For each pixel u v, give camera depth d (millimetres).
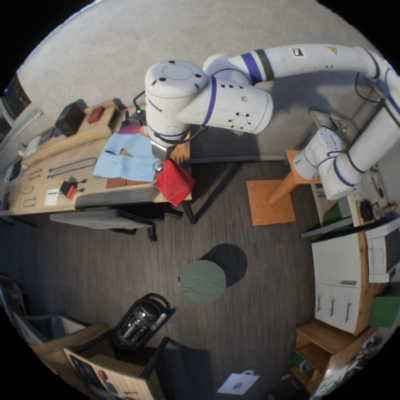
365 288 567
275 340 1066
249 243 1401
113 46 448
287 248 1373
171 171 554
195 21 409
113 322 1132
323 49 175
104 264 1334
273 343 1055
